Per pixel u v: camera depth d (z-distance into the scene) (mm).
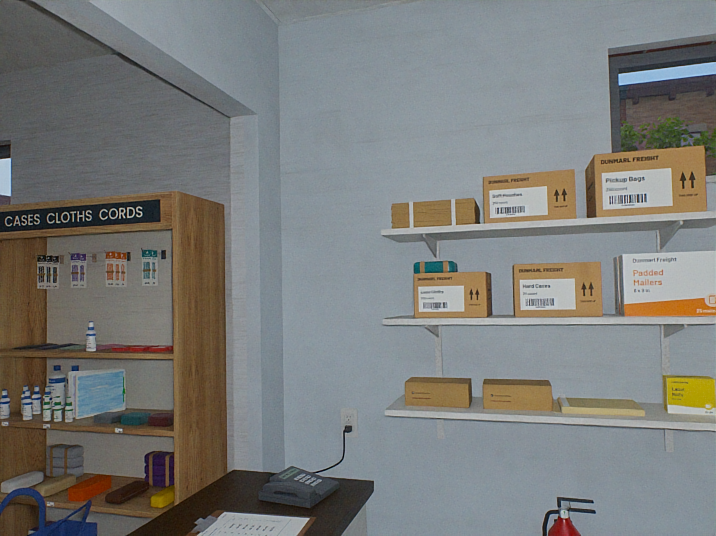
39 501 1100
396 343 2140
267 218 2174
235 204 2136
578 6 1984
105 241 2528
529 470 1986
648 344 1887
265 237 2152
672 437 1845
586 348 1943
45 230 2216
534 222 1719
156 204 2067
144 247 2466
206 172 2406
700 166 1629
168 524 1604
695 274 1635
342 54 2240
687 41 1911
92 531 1111
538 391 1777
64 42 2450
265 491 1772
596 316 1711
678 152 1646
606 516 1909
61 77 2651
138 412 2209
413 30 2157
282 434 2247
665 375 1756
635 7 1930
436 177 2114
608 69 1949
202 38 1763
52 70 2668
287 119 2302
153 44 1524
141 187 2501
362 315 2183
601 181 1702
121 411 2394
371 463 2155
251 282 2106
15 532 2424
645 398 1884
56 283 2547
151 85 2502
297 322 2262
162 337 2425
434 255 2058
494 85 2061
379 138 2184
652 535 1866
